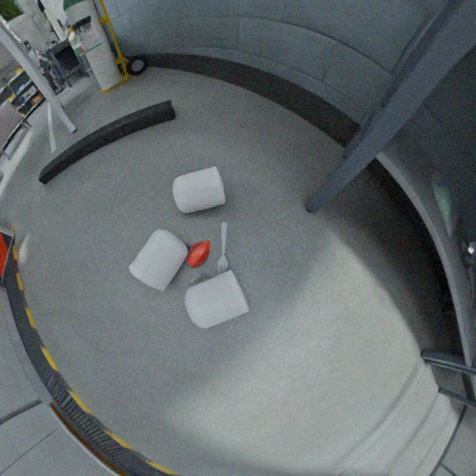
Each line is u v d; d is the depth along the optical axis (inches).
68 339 15.32
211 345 16.23
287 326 16.70
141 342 16.08
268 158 22.08
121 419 12.44
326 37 8.12
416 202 7.25
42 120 35.63
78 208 20.34
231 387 14.91
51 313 16.06
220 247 18.88
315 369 15.20
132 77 32.54
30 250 18.52
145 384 14.66
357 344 15.67
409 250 18.76
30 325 14.83
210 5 8.96
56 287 17.19
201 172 16.50
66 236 19.20
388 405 10.98
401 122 4.65
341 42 7.43
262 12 8.42
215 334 16.54
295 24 8.52
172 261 15.00
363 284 17.66
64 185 21.70
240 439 12.46
